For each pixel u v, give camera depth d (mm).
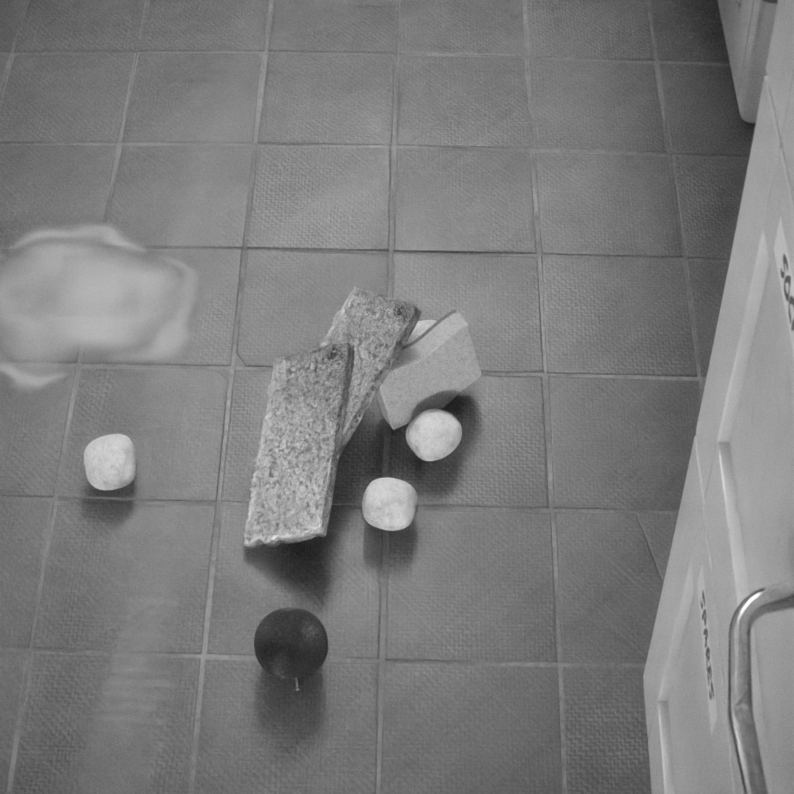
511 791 1329
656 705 1226
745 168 1794
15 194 1765
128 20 1954
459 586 1454
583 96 1866
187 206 1752
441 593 1449
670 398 1588
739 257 949
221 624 1429
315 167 1789
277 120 1838
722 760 964
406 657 1408
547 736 1360
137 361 1616
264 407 1580
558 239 1721
